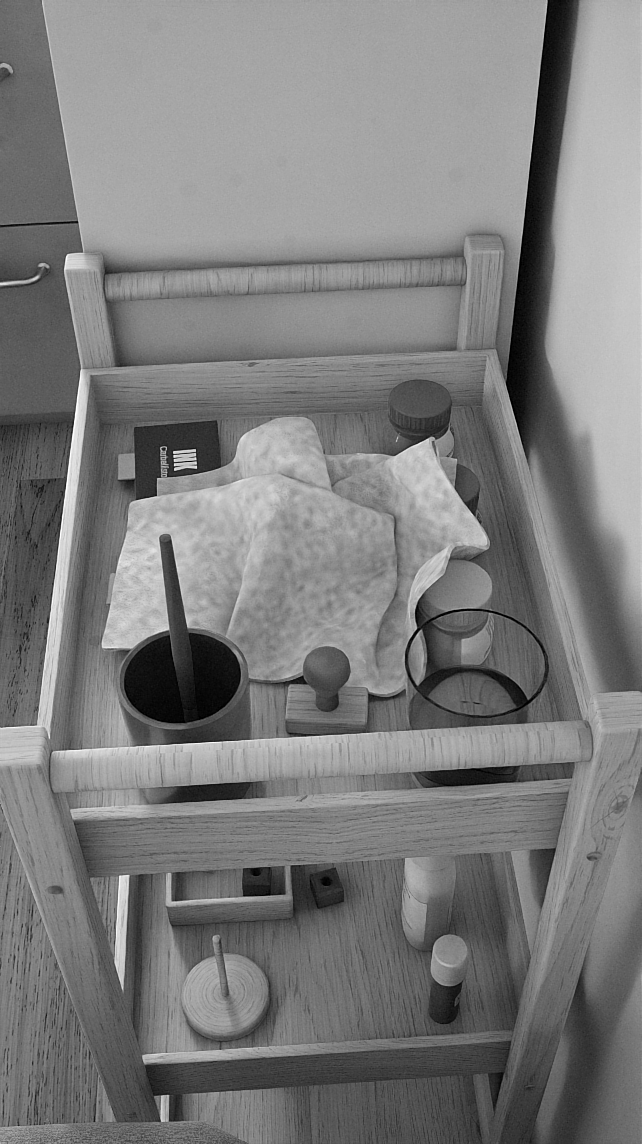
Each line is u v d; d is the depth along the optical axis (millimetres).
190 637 678
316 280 879
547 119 881
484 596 742
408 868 921
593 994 887
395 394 880
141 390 924
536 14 776
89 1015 750
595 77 750
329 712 728
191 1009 930
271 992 951
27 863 624
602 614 808
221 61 785
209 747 587
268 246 883
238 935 985
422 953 972
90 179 837
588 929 712
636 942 766
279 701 756
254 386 929
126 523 868
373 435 932
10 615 1835
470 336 918
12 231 1840
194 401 935
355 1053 872
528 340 991
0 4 1603
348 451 920
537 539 783
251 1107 1194
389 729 740
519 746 588
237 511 809
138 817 643
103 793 710
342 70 794
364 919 994
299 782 714
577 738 589
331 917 995
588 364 808
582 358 823
